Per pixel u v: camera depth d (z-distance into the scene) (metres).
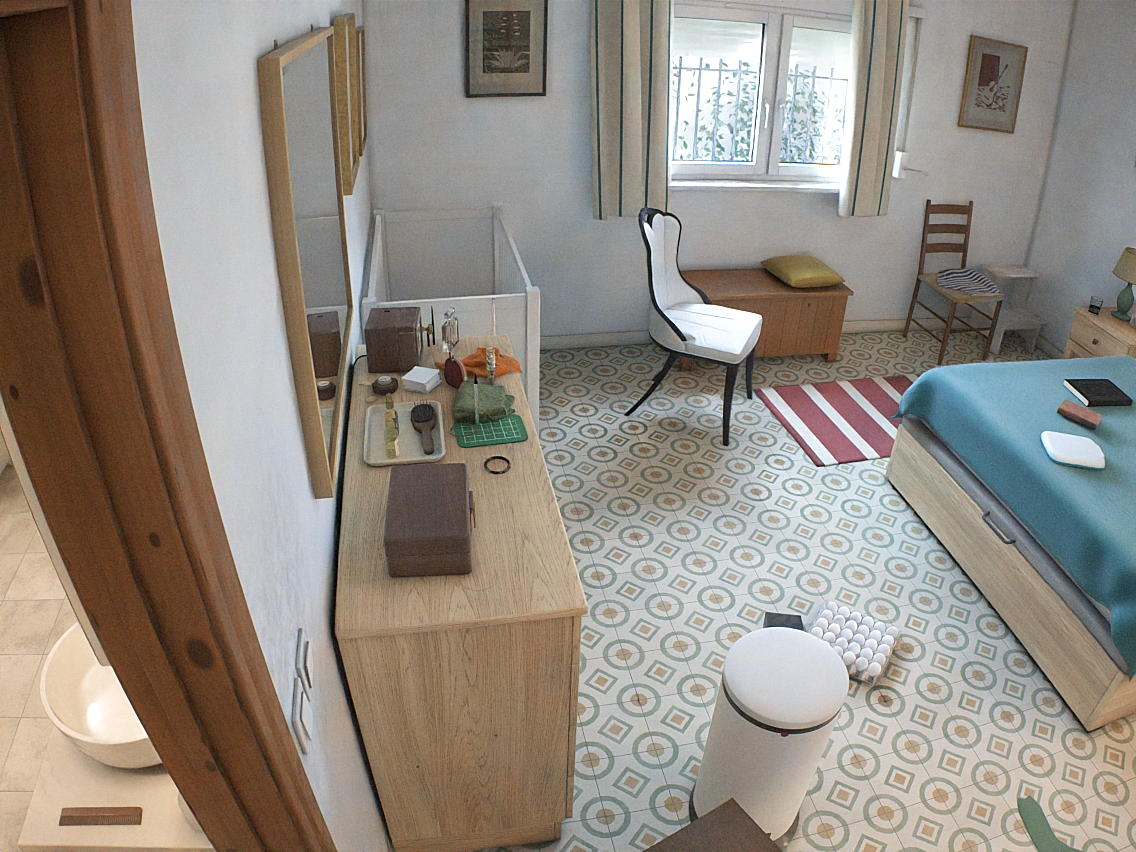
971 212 4.554
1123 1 3.588
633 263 4.381
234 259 0.916
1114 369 3.281
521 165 3.970
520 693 1.627
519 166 3.970
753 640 1.866
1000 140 4.386
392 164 3.830
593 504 3.309
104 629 0.669
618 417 3.919
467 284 4.152
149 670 0.691
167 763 0.784
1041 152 4.480
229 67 0.873
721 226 4.364
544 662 1.589
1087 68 3.993
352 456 1.913
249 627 0.781
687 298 3.931
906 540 3.130
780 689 1.728
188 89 0.702
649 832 2.015
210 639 0.699
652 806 2.090
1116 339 3.709
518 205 4.079
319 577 1.408
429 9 3.464
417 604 1.488
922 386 3.176
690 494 3.385
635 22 3.537
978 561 2.837
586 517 3.233
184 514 0.633
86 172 0.467
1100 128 4.000
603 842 1.986
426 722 1.623
